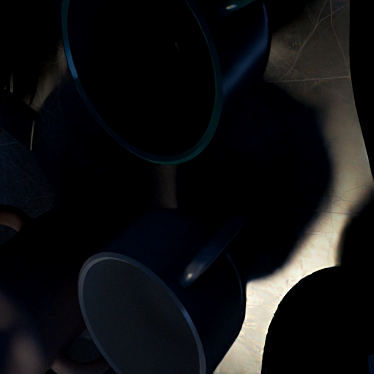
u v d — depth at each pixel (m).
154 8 0.404
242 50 0.335
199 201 0.477
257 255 0.468
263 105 0.416
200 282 0.418
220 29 0.322
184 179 0.477
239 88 0.341
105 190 0.527
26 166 0.569
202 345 0.411
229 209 0.465
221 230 0.404
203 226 0.440
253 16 0.341
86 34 0.378
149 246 0.422
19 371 0.506
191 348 0.481
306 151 0.412
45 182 0.564
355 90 0.103
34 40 0.500
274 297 0.475
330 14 0.369
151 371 0.471
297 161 0.419
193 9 0.316
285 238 0.448
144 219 0.447
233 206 0.462
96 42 0.384
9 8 0.477
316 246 0.437
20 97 0.514
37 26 0.495
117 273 0.479
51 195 0.566
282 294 0.470
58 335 0.499
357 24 0.094
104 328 0.473
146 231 0.433
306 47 0.385
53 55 0.498
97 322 0.470
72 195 0.551
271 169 0.432
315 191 0.420
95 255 0.432
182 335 0.490
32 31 0.496
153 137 0.379
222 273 0.430
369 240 0.413
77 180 0.540
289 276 0.460
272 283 0.471
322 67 0.384
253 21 0.341
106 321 0.475
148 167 0.491
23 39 0.491
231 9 0.315
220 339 0.426
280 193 0.436
